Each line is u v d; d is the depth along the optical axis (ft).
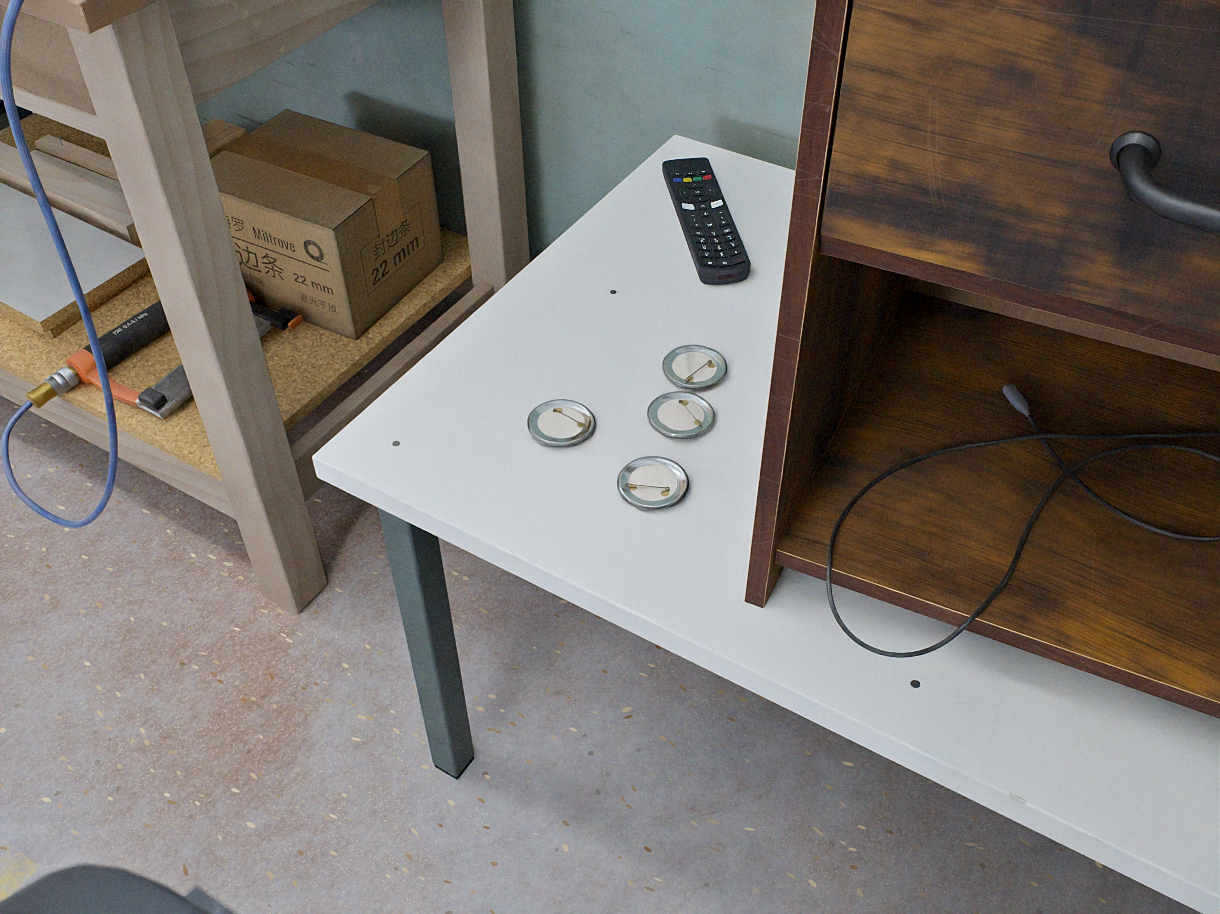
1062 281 1.882
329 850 4.105
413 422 3.235
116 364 4.854
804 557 2.646
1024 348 3.155
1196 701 2.394
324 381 4.768
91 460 5.478
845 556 2.647
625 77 4.648
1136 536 2.682
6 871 4.060
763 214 3.939
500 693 4.555
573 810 4.204
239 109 6.079
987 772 2.464
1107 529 2.698
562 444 3.137
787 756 4.350
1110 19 1.598
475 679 4.602
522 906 3.958
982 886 3.993
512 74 4.702
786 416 2.338
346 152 4.952
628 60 4.590
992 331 3.207
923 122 1.812
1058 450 2.880
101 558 5.055
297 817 4.194
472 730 4.440
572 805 4.218
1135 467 2.837
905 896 3.971
